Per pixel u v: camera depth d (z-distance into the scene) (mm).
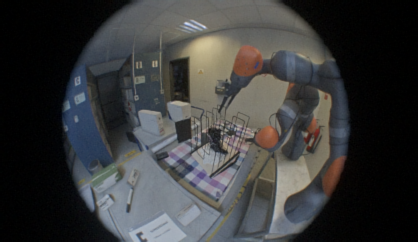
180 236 196
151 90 1847
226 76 2125
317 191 197
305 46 802
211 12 952
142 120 1058
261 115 1971
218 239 625
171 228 221
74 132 635
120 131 2614
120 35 1017
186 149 825
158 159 680
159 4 574
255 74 381
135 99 1591
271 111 1802
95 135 1048
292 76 243
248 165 666
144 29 1202
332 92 126
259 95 1848
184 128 876
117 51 1778
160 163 665
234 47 1715
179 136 875
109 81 2640
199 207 320
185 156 750
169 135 1044
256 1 465
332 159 144
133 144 2125
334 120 146
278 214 318
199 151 748
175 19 1120
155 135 1059
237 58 360
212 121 1321
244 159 722
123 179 372
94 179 246
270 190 1175
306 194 246
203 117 3020
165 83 3581
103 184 265
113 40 1055
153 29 1328
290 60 214
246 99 2057
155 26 1222
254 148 837
